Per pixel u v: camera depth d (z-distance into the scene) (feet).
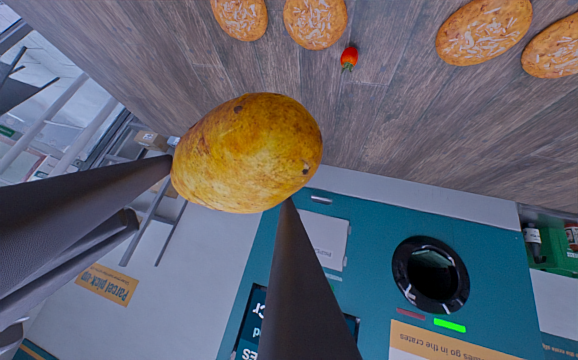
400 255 2.435
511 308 2.130
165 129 2.856
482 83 1.105
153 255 5.627
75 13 1.401
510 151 1.495
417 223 2.631
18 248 0.181
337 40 1.115
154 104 2.296
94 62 1.871
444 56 0.996
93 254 0.340
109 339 4.824
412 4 0.880
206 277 5.215
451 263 2.344
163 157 0.395
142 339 4.752
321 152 0.292
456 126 1.428
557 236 3.982
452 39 0.903
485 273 2.300
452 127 1.447
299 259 0.265
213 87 1.758
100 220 0.277
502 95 1.132
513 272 2.270
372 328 2.206
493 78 1.064
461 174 1.933
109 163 6.474
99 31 1.503
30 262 0.197
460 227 2.548
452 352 2.034
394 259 2.446
